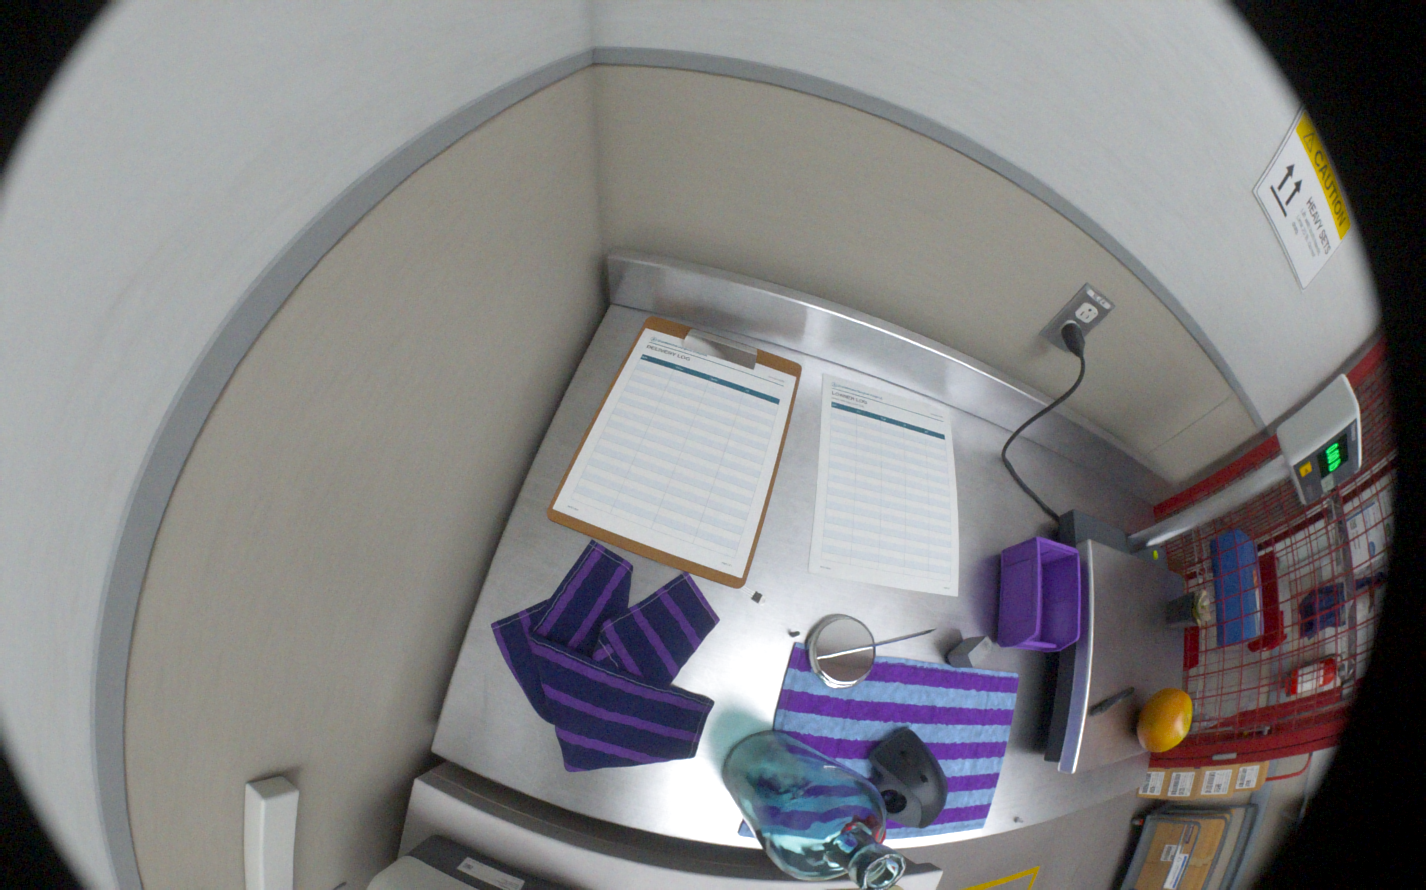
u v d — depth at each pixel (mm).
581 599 405
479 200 258
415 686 339
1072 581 367
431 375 283
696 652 392
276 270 122
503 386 407
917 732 350
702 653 392
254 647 143
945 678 376
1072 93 149
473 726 340
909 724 355
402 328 234
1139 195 180
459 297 285
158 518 82
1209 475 383
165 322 73
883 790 305
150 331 66
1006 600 406
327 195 134
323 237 142
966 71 197
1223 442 307
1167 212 166
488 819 282
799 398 527
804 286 516
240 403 125
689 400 509
